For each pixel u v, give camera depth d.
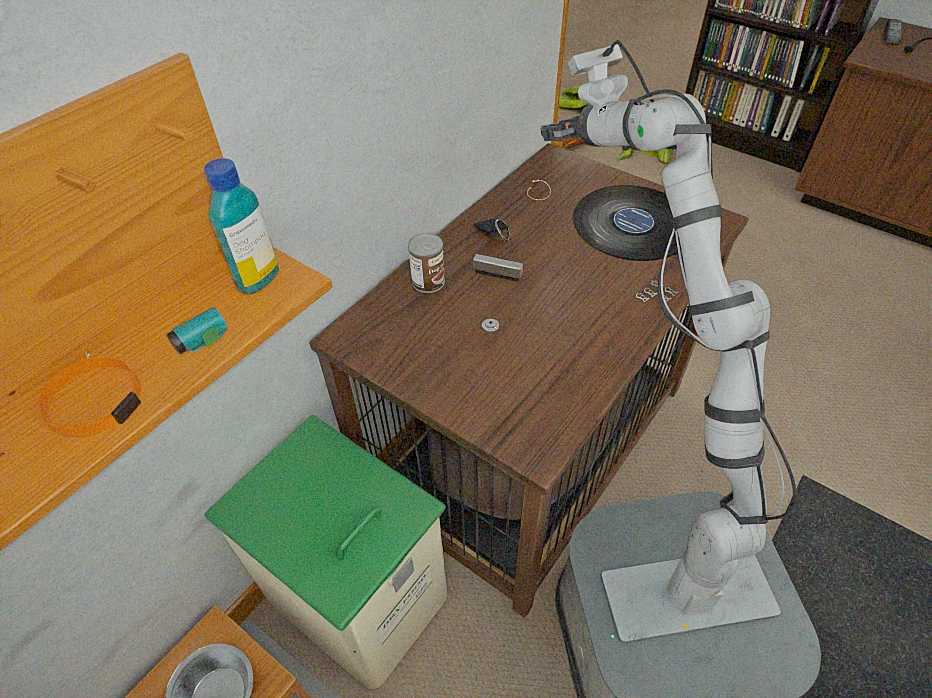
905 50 2.346
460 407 1.252
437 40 1.294
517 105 1.658
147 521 1.242
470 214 1.642
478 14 1.362
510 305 1.430
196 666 1.441
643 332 1.372
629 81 3.513
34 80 0.753
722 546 1.136
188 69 0.879
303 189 1.180
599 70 1.101
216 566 1.497
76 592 1.175
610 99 1.113
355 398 1.662
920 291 2.438
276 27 0.982
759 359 1.053
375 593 1.227
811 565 1.753
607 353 1.336
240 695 1.436
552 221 1.619
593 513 1.535
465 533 1.779
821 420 2.065
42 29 0.736
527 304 1.431
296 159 1.134
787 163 2.956
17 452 0.820
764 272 2.516
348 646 1.283
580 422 1.225
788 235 2.659
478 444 1.197
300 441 1.417
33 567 1.070
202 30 0.890
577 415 1.236
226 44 0.928
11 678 1.141
